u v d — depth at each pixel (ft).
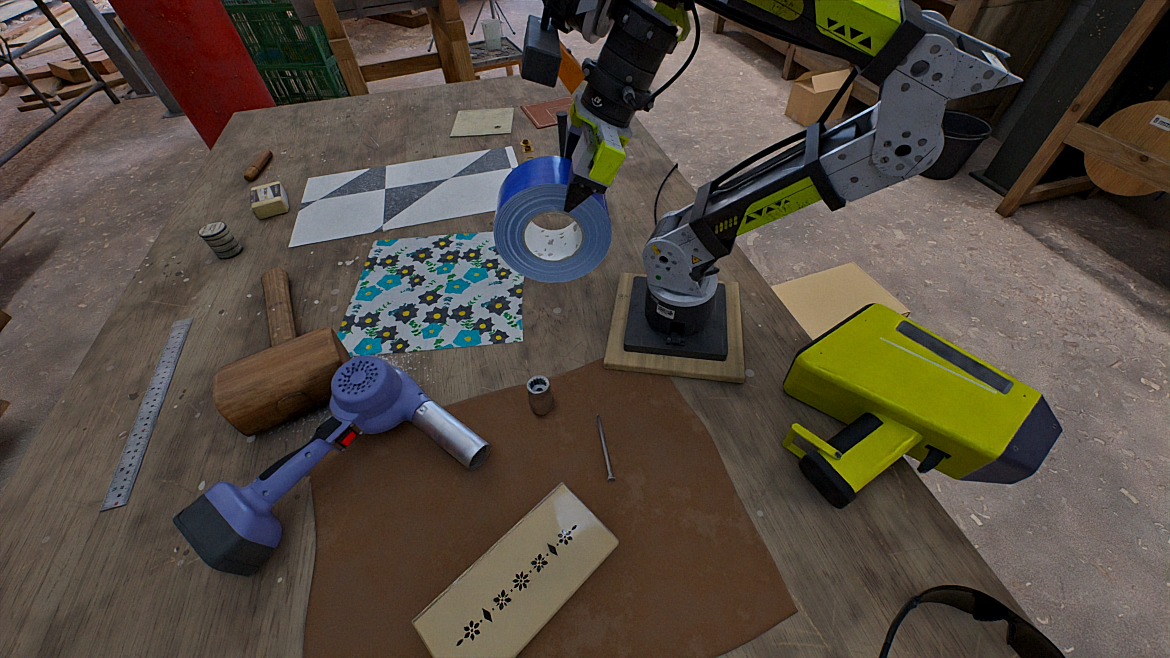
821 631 1.400
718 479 1.723
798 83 9.220
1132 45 5.312
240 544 1.424
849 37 1.110
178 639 1.424
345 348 2.137
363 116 4.001
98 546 1.618
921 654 1.354
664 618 1.431
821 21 1.110
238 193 3.196
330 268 2.621
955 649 1.360
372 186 3.204
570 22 1.384
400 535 1.618
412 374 2.099
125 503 1.718
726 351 2.018
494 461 1.794
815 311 5.254
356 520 1.653
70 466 1.829
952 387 1.622
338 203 3.069
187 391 2.065
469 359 2.150
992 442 1.503
